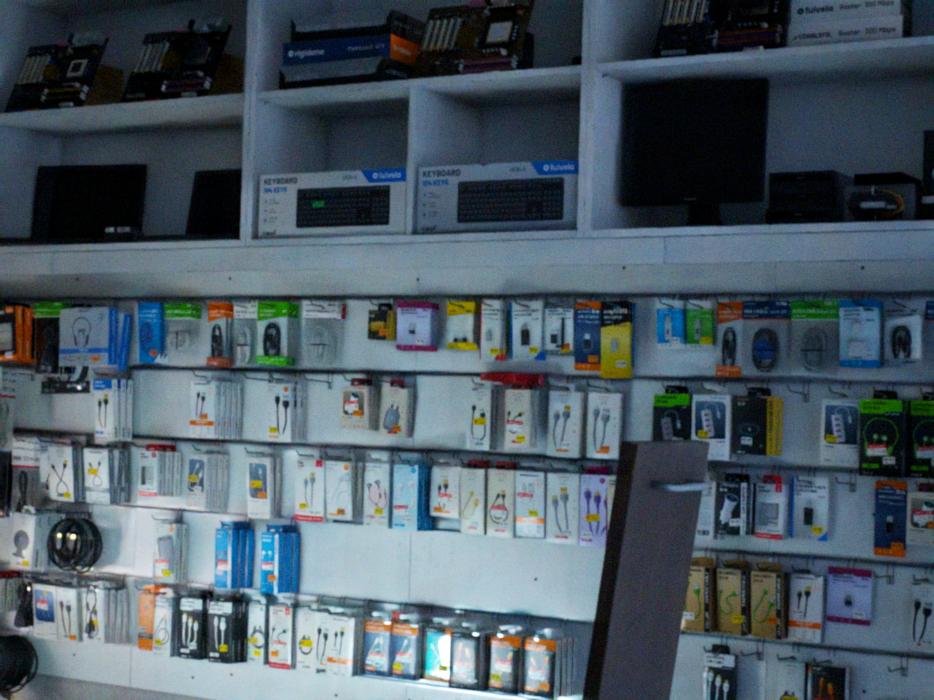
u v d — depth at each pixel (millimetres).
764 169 3756
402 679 4265
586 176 3854
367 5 4568
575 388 4181
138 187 4888
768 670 3900
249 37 4363
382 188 4145
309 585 4565
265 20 4378
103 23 5052
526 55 4227
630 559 2270
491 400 4219
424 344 4350
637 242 3783
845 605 3804
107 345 4795
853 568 3796
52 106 4746
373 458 4353
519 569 4241
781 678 3854
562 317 4166
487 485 4248
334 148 4605
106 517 4942
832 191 3638
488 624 4224
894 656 3752
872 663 3777
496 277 4308
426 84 4085
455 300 4366
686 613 3928
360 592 4480
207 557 4746
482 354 4260
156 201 4919
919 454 3710
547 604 4197
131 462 4902
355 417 4425
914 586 3709
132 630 4874
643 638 2348
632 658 2326
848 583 3801
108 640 4805
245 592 4673
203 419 4607
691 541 2445
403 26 4241
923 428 3708
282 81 4338
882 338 3795
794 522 3873
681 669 4009
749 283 3961
